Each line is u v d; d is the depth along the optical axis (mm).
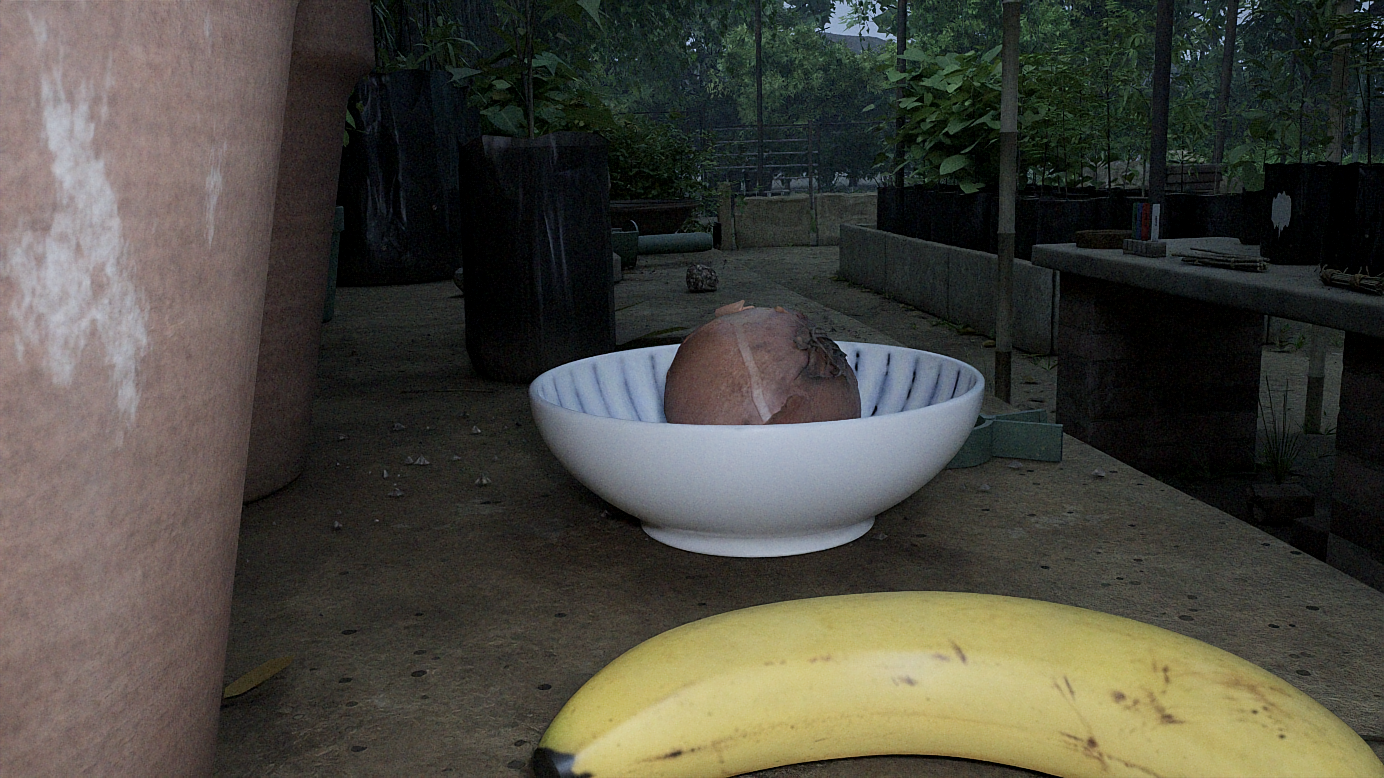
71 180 147
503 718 283
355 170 1282
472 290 709
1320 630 320
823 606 260
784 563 384
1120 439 3109
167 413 175
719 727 239
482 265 697
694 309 1033
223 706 294
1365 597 342
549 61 4950
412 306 1115
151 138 158
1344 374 2078
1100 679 232
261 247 204
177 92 162
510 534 423
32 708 161
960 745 246
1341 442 2095
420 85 1291
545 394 428
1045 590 354
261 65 186
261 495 470
